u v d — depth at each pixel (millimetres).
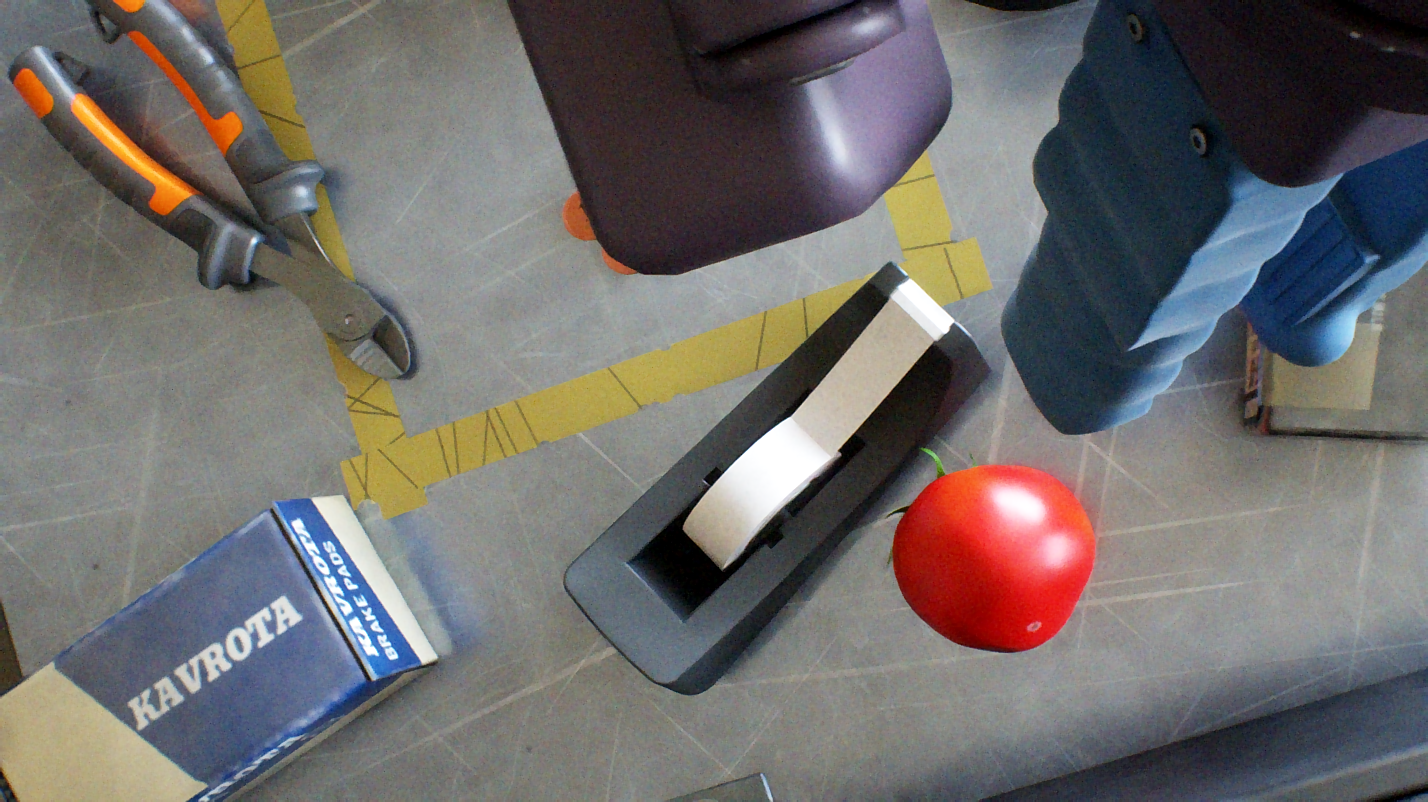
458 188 638
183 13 667
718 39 162
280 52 657
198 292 663
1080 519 534
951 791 589
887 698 595
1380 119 215
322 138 652
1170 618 573
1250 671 566
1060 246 320
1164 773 523
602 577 557
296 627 591
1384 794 451
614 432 621
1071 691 580
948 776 590
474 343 635
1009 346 371
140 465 668
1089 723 579
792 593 575
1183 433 573
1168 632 573
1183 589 572
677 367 616
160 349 667
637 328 620
